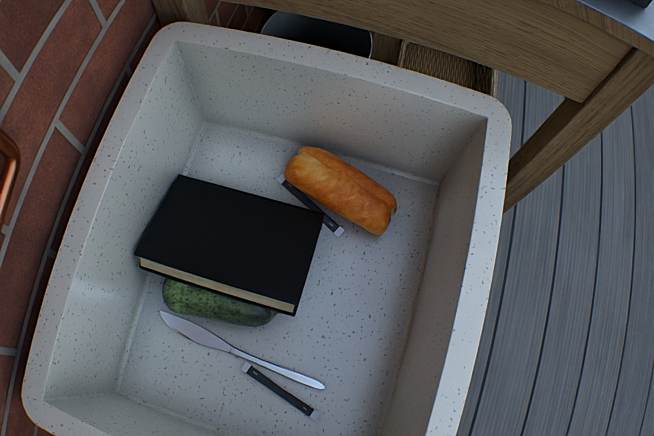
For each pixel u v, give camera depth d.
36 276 0.409
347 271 0.595
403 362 0.551
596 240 1.158
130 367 0.550
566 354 1.068
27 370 0.363
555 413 1.024
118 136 0.431
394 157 0.602
